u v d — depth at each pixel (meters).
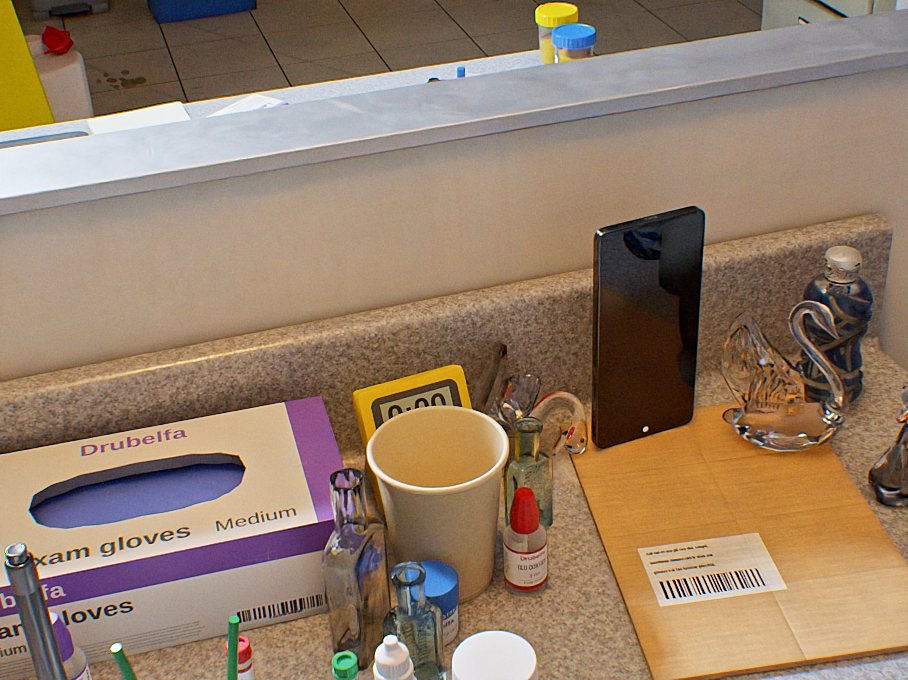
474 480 0.728
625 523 0.829
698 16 4.257
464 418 0.787
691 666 0.727
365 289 0.869
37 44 3.202
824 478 0.858
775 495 0.845
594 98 0.846
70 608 0.731
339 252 0.850
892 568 0.785
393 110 0.844
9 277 0.794
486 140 0.841
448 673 0.737
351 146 0.809
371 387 0.834
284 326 0.865
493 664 0.622
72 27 4.435
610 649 0.747
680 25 4.195
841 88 0.900
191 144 0.813
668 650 0.738
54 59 3.212
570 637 0.756
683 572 0.790
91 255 0.802
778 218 0.939
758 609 0.761
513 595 0.786
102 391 0.823
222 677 0.742
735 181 0.912
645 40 4.097
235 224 0.819
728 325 0.943
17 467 0.800
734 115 0.886
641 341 0.859
